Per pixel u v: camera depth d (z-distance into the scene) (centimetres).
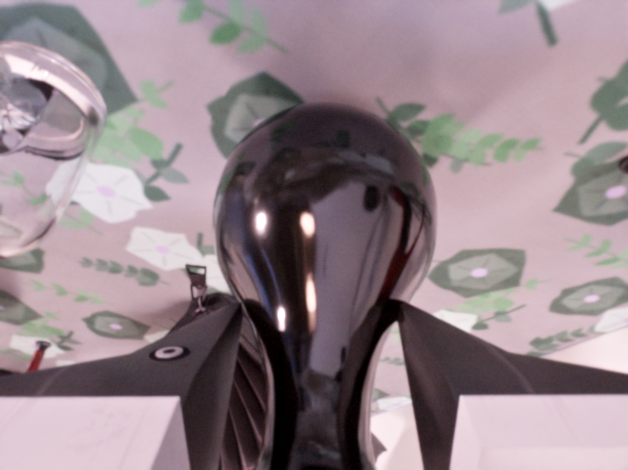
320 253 12.5
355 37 15.0
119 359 9.6
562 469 7.1
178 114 17.8
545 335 31.3
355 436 11.2
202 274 26.7
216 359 10.7
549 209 21.3
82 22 15.0
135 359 9.6
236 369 25.6
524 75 15.9
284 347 12.2
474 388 8.4
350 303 12.5
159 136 18.7
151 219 22.9
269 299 12.9
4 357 38.0
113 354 36.7
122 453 6.8
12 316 32.0
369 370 12.4
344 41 15.2
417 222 13.7
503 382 8.6
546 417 7.4
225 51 15.6
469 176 19.8
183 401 8.2
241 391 24.4
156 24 14.9
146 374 8.9
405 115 17.4
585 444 6.9
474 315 29.5
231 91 16.9
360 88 16.6
